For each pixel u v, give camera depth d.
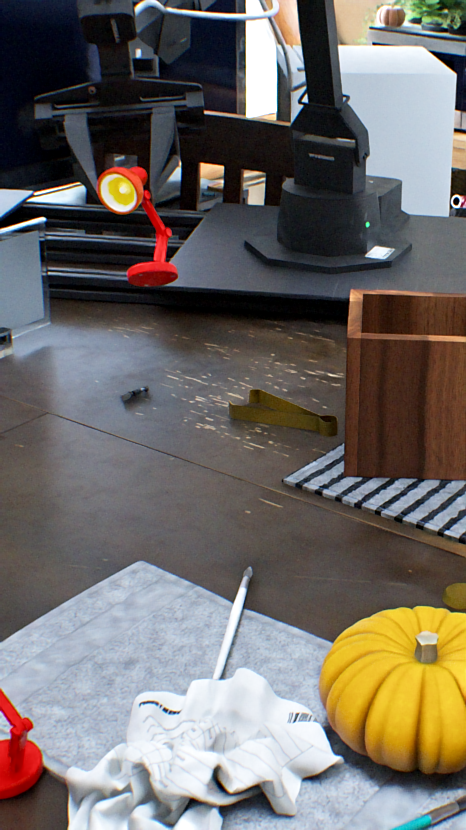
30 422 1.266
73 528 1.081
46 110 1.165
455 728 0.776
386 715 0.782
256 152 1.991
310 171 1.667
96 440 1.236
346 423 1.158
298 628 0.961
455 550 1.076
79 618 0.952
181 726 0.826
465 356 1.135
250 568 1.026
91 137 1.185
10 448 1.212
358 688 0.795
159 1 1.295
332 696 0.807
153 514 1.109
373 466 1.175
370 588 1.016
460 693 0.789
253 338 1.500
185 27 1.321
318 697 0.879
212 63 4.304
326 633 0.957
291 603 0.991
